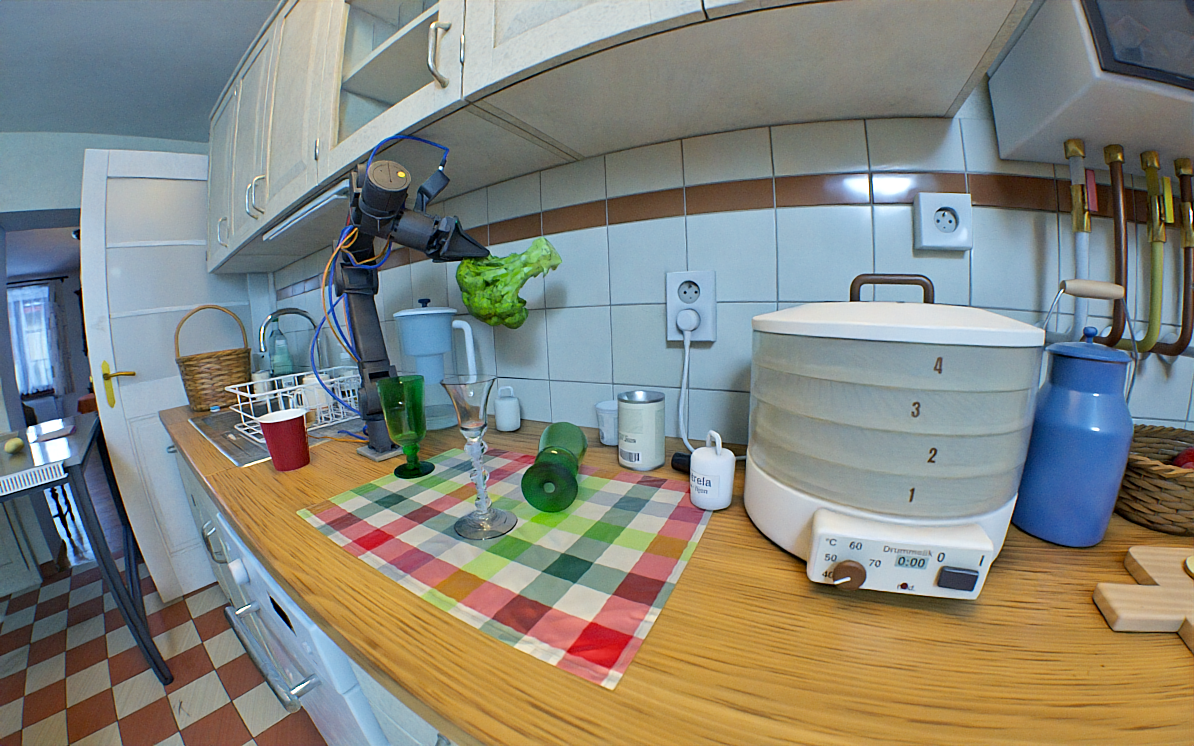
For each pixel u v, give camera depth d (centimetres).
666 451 66.0
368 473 58.9
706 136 60.1
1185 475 17.7
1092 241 33.5
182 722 67.2
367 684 34.1
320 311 132.5
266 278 156.5
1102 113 19.2
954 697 16.3
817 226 55.1
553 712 20.4
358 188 51.0
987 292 44.1
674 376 71.6
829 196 53.2
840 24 28.4
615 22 33.8
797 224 56.5
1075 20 15.0
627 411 57.5
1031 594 21.9
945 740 13.8
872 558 26.0
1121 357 21.6
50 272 262.7
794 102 46.3
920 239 45.7
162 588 113.5
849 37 30.1
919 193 44.2
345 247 60.3
